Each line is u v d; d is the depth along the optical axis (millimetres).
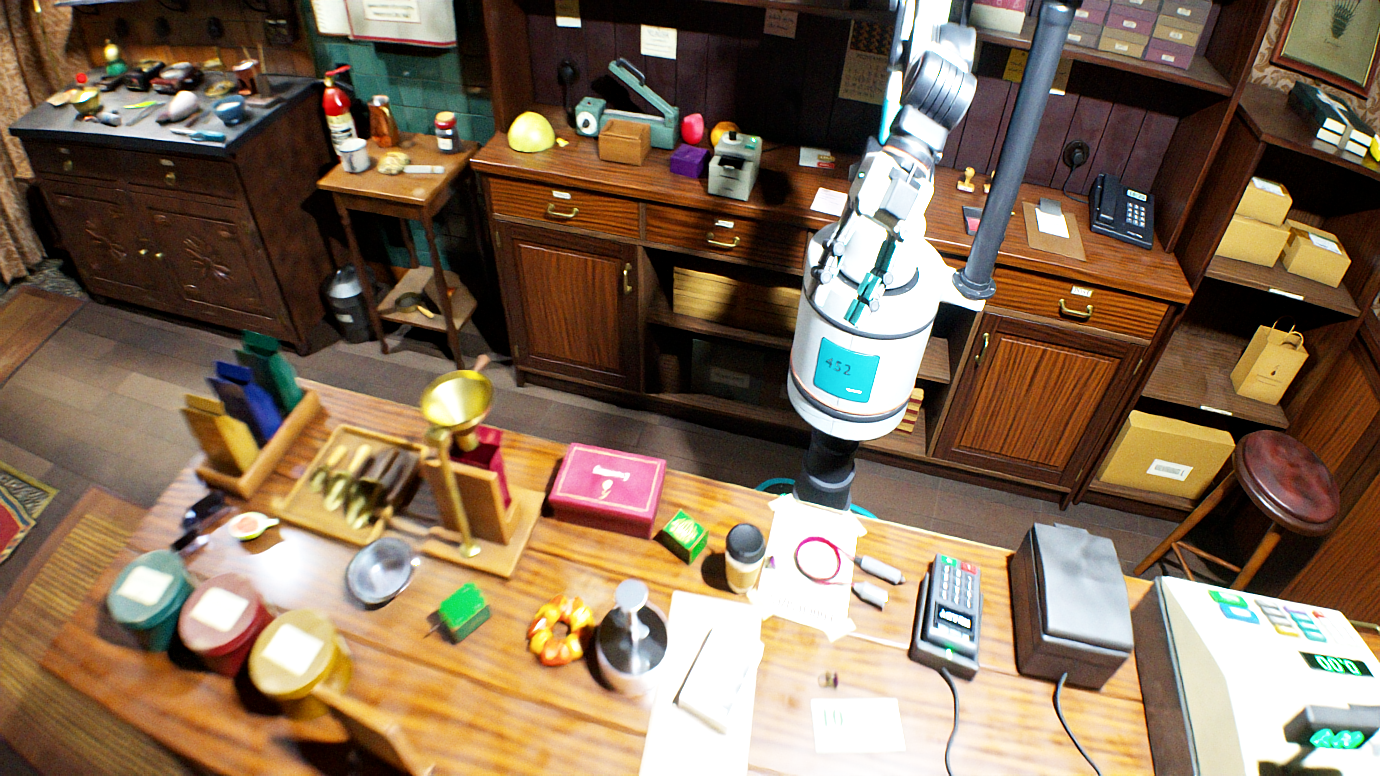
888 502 2408
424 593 1082
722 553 1151
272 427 1243
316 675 895
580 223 2186
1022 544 1098
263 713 933
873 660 1029
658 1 2098
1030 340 2031
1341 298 1727
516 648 1026
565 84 2345
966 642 993
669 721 959
